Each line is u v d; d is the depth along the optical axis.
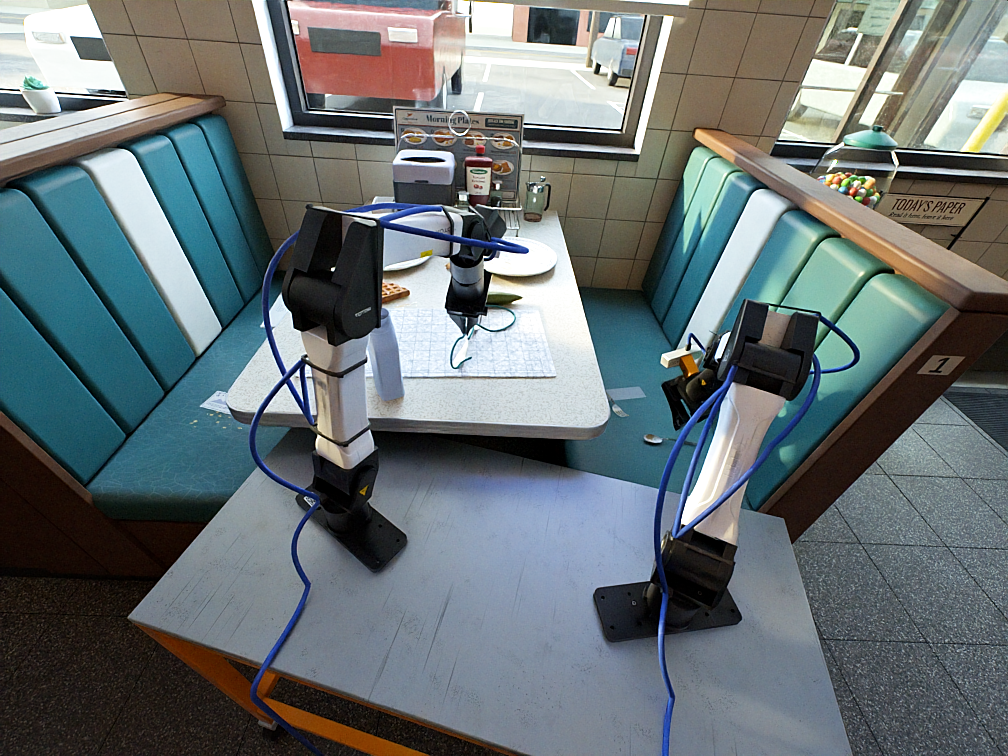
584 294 1.728
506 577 0.636
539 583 0.632
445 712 0.510
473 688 0.529
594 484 0.772
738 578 0.654
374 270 0.464
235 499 0.709
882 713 1.096
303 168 1.544
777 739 0.508
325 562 0.638
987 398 2.100
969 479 1.705
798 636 0.596
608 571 0.651
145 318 1.087
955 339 0.622
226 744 0.980
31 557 1.114
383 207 0.540
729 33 1.285
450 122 1.386
